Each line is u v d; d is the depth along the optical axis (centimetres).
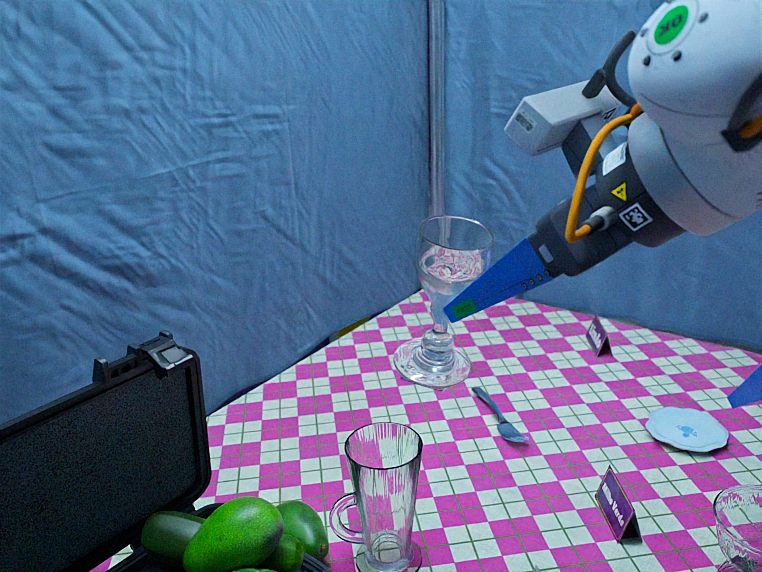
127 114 75.9
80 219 74.9
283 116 96.4
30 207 69.7
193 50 82.1
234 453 86.5
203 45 82.8
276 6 91.4
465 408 94.2
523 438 85.1
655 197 34.5
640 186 35.7
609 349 107.4
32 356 72.5
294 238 103.3
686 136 30.6
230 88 86.9
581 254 36.6
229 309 95.9
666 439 83.4
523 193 122.0
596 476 79.5
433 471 81.5
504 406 94.3
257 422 93.0
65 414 53.9
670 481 78.1
